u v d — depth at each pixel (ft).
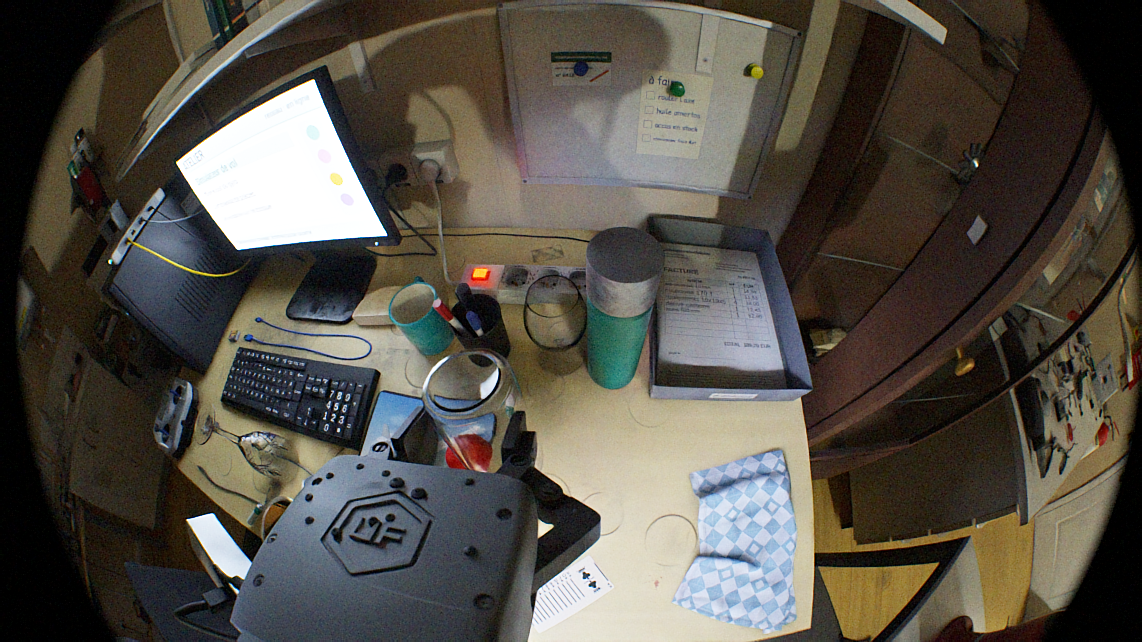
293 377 1.577
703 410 1.539
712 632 0.977
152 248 1.011
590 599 1.098
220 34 0.453
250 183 1.192
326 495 0.320
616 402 1.578
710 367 1.636
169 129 0.878
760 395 1.458
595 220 2.199
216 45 0.482
